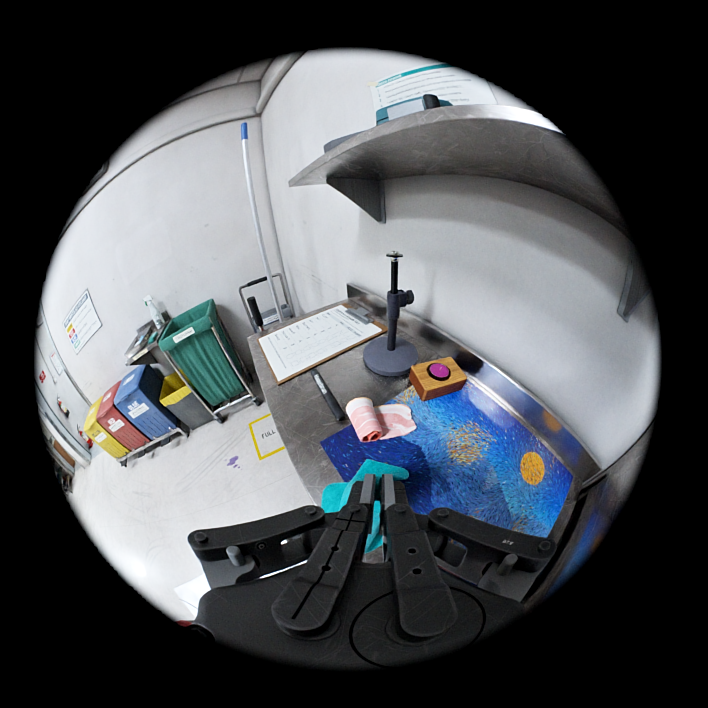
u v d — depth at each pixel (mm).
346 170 228
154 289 867
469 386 347
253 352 500
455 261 301
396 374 386
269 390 392
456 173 180
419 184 259
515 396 271
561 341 172
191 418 1234
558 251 122
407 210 323
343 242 585
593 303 97
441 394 333
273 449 1195
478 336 330
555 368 193
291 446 294
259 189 924
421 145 106
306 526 56
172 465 1011
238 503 882
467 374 369
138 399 820
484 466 224
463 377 323
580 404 149
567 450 162
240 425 1348
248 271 1270
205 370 1076
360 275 597
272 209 1065
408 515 60
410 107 57
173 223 708
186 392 1101
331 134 307
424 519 60
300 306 1428
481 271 264
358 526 56
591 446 114
